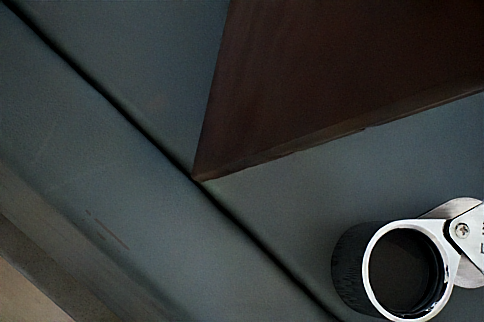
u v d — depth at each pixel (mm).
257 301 172
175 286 165
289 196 178
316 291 178
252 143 127
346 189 184
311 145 111
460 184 196
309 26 114
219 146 150
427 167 193
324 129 97
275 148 116
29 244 649
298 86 111
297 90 111
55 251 415
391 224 165
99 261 197
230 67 160
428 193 192
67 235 206
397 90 79
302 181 180
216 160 149
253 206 175
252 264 173
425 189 192
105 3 169
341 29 100
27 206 233
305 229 179
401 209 189
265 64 133
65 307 652
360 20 94
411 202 190
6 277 1010
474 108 201
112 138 165
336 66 98
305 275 177
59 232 223
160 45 172
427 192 192
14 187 200
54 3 165
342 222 182
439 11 75
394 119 90
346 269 169
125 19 170
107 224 162
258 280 173
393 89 80
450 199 193
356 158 186
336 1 105
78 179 161
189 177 175
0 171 186
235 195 174
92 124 164
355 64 92
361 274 161
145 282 165
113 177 164
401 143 192
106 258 169
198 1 177
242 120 138
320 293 178
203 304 167
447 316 189
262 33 141
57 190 160
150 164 167
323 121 97
